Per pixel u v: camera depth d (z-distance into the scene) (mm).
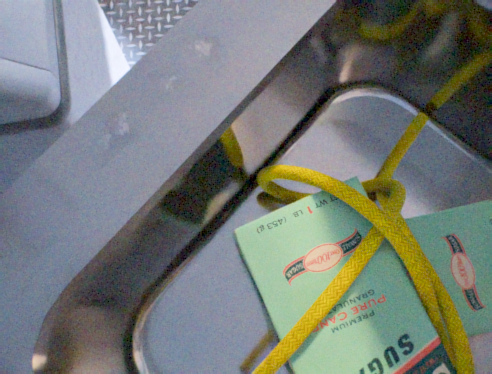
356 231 308
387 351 292
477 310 337
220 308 379
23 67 528
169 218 305
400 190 325
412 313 297
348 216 310
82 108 660
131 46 1287
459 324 300
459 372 286
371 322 295
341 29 331
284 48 288
